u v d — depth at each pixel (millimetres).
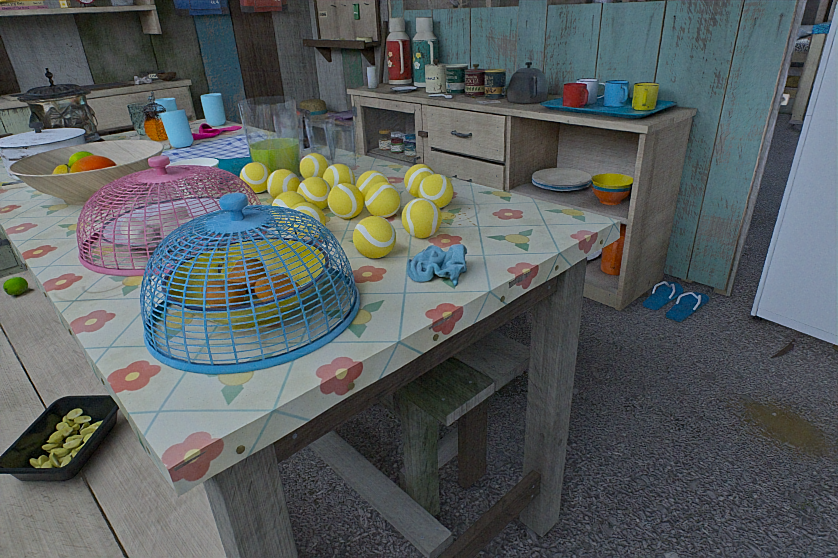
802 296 1839
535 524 1260
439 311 697
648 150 1874
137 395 570
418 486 1230
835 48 1564
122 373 607
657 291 2242
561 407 1105
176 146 1587
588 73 2297
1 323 1368
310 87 3754
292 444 636
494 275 780
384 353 627
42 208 1149
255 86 3482
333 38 3327
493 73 2349
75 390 1108
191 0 2969
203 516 816
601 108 2088
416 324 671
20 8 2435
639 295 2235
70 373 1162
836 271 1735
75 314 733
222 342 652
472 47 2699
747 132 1932
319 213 902
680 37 1987
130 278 823
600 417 1610
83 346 662
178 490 489
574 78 2352
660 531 1261
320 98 3826
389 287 760
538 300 934
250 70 3428
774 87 1828
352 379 604
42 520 822
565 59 2352
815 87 1624
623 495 1356
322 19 3485
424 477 1236
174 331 681
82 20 2755
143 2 2812
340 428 1616
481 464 1405
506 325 2086
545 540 1253
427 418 1171
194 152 1545
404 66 2942
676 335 1975
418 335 661
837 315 1772
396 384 736
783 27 1754
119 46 2901
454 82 2536
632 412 1623
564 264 857
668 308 2146
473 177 2451
